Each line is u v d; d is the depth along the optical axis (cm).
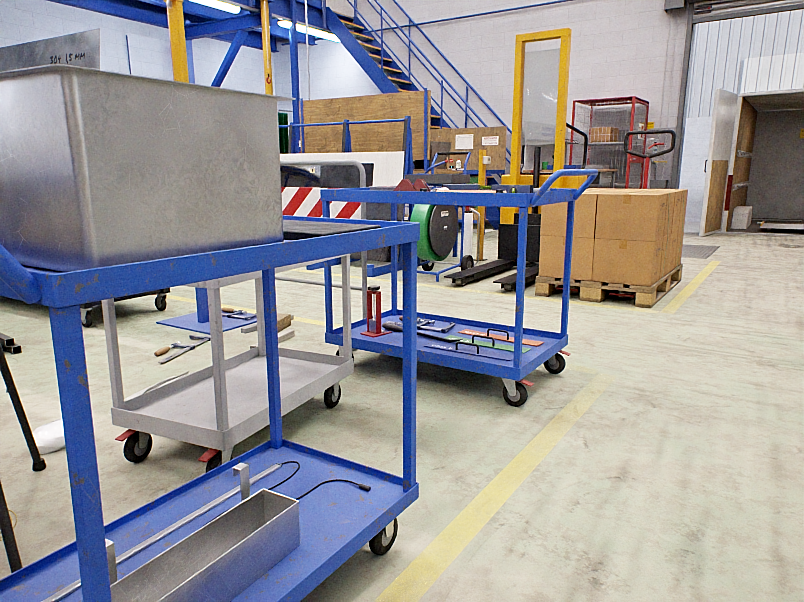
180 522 133.5
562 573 140.2
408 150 548.1
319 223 134.4
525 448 201.9
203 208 89.0
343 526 132.8
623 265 407.9
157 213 82.7
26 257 83.8
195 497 144.9
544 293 440.6
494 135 890.6
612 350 310.2
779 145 1068.9
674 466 190.2
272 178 99.9
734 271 544.0
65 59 353.6
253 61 1176.7
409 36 1039.3
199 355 303.9
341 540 127.8
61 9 875.8
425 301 425.8
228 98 90.6
